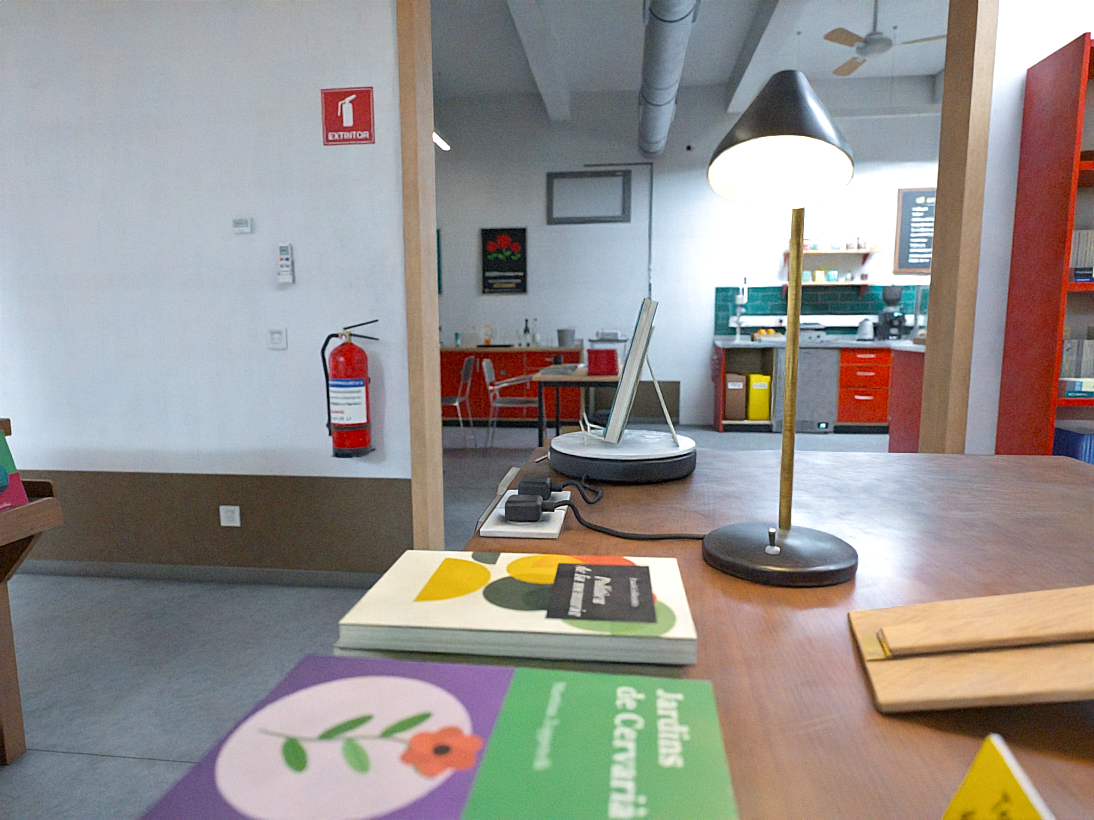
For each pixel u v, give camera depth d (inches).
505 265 289.74
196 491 113.15
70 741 71.19
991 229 93.48
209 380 110.75
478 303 293.90
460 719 12.03
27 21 106.56
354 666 13.92
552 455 40.08
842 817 12.20
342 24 100.65
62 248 110.89
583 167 281.03
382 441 108.45
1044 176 85.75
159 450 113.52
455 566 19.61
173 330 110.37
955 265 95.07
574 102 278.09
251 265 107.29
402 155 101.55
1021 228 90.64
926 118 262.82
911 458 43.95
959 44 94.59
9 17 106.84
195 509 113.61
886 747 14.19
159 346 111.05
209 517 113.48
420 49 101.89
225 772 10.62
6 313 113.68
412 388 106.11
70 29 105.88
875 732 14.71
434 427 111.47
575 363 272.70
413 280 103.84
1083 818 12.14
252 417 110.67
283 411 109.87
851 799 12.66
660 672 15.25
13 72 107.95
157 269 109.33
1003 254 93.71
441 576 18.83
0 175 110.55
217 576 114.49
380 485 108.98
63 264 111.24
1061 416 94.79
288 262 105.56
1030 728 14.82
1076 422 94.65
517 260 288.84
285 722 11.97
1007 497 34.15
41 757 68.58
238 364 109.76
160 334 110.75
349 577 111.51
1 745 66.98
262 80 103.21
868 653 17.41
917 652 16.78
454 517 152.53
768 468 41.21
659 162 277.08
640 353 37.51
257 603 106.13
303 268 106.31
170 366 111.27
